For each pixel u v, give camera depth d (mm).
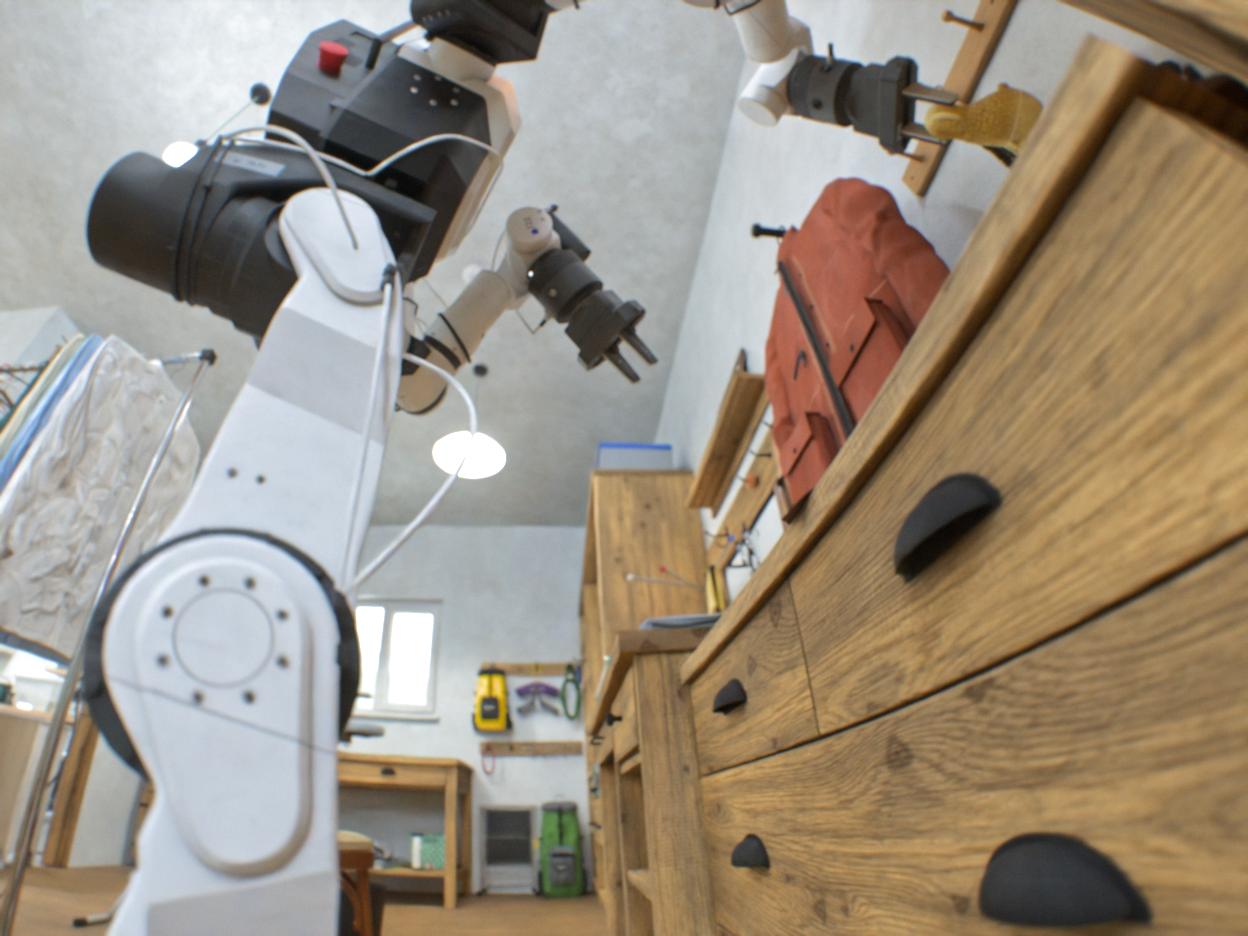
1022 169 209
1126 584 177
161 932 142
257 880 168
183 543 221
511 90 624
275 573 240
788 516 484
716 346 2315
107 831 2362
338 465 329
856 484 399
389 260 411
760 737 582
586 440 3727
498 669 3721
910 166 895
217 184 362
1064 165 187
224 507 272
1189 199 142
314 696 222
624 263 2579
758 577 583
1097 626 189
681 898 738
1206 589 143
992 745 243
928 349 297
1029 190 207
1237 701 128
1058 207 203
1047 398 221
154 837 155
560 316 754
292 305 336
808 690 473
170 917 145
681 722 911
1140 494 172
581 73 1799
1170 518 159
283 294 389
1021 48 608
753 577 598
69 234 1941
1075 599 202
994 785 237
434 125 509
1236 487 134
